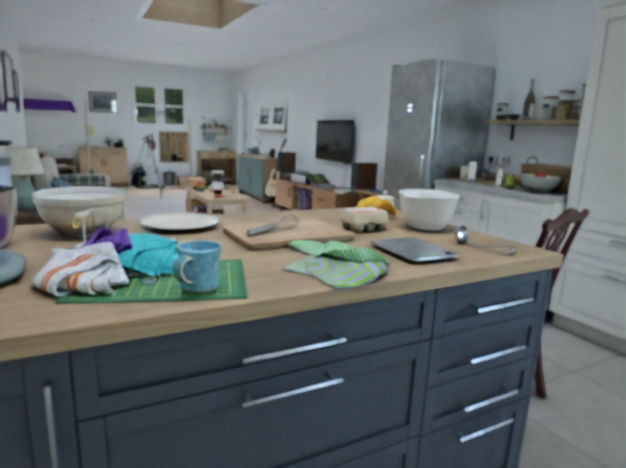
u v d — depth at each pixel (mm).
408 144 3845
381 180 5319
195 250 947
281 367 961
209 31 5802
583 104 2685
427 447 1251
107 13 5023
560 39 3263
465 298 1202
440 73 3500
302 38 6034
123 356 796
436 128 3615
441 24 4299
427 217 1531
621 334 2576
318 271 1048
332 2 4305
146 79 9101
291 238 1305
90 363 771
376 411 1136
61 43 7001
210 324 840
